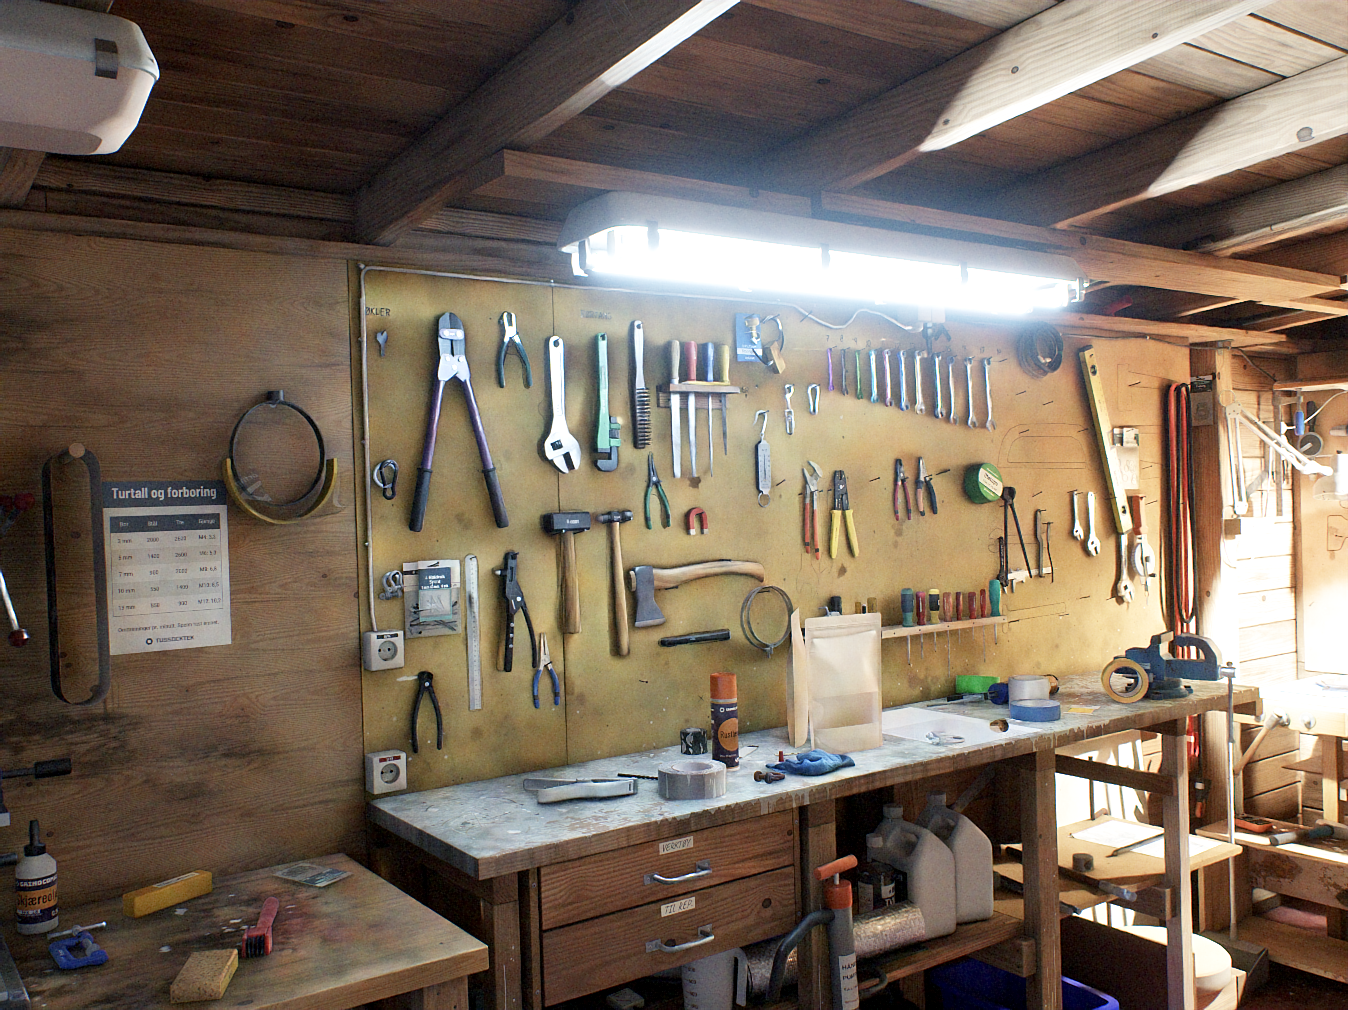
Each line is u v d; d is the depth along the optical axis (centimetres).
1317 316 407.6
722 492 283.4
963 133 200.0
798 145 230.1
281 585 223.0
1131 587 373.5
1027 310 277.2
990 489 329.7
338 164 226.3
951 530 329.3
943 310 313.3
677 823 214.6
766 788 232.0
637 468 269.4
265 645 221.2
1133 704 308.1
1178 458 385.7
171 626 211.6
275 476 222.6
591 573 262.1
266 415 221.7
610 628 264.8
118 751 206.5
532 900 199.2
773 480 292.5
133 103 135.3
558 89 174.9
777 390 293.6
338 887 207.8
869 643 265.5
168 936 186.3
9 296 197.6
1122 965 326.5
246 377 219.7
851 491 307.6
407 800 231.2
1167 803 308.8
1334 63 211.6
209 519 215.6
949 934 272.4
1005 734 275.3
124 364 207.7
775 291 295.2
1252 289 330.4
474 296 246.5
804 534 298.2
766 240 211.5
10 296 197.7
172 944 182.8
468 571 244.9
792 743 269.7
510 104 187.0
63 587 201.8
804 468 297.1
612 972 207.7
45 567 200.3
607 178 199.1
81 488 203.6
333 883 210.1
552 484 256.7
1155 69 210.3
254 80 187.3
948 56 198.2
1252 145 224.1
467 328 245.5
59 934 186.2
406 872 231.8
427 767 239.4
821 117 221.0
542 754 254.6
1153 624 384.0
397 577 234.6
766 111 216.1
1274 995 355.3
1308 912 422.3
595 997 244.6
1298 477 454.7
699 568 276.2
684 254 208.2
